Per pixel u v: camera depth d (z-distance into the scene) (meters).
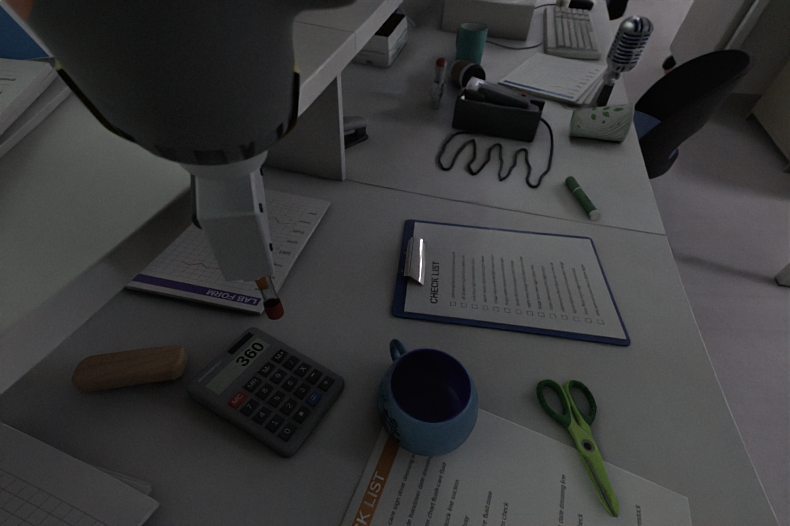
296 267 0.653
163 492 0.429
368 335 0.568
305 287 0.625
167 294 0.588
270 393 0.485
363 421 0.484
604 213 0.803
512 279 0.657
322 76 0.568
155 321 0.568
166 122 0.209
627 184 0.878
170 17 0.168
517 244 0.719
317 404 0.481
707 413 0.526
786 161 2.625
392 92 1.149
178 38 0.176
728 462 0.488
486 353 0.560
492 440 0.478
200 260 0.635
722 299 1.816
